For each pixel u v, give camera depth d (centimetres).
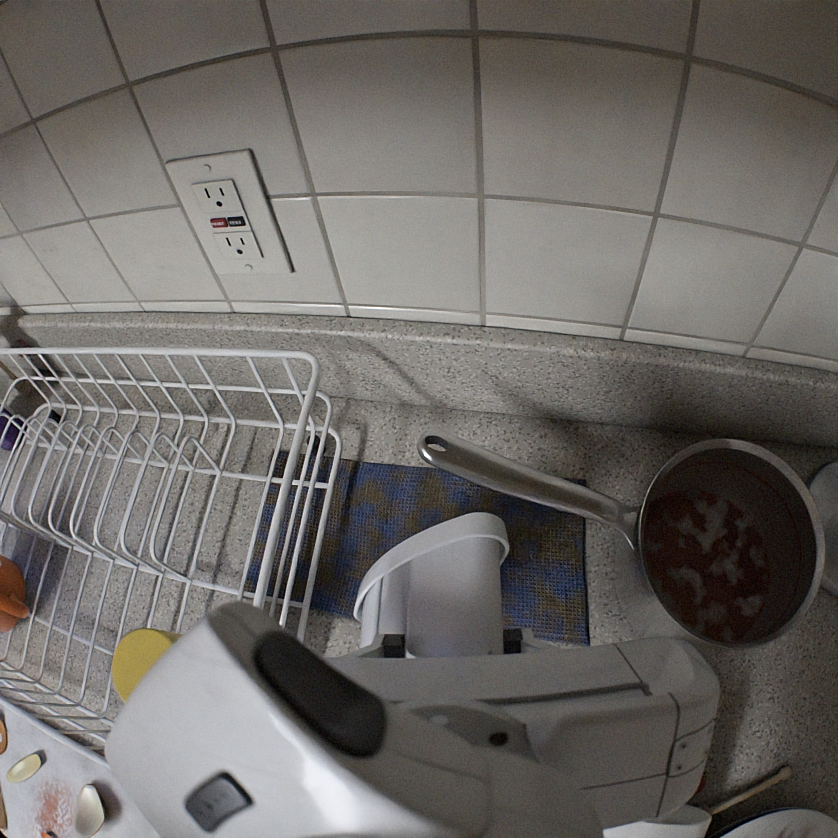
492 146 27.0
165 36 21.6
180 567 42.2
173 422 50.5
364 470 45.7
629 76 21.3
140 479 35.9
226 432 49.2
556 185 28.5
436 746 9.3
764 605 34.8
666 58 19.8
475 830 7.0
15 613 33.4
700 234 28.9
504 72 22.8
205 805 7.6
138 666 26.0
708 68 19.4
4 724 32.1
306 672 9.4
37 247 39.0
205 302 43.8
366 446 47.1
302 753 7.6
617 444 45.0
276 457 44.6
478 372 42.7
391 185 30.7
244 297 42.3
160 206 34.2
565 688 16.4
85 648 38.1
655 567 38.4
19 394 55.5
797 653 32.8
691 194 26.6
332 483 42.8
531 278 35.6
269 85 25.0
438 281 37.5
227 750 8.0
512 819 7.6
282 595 40.2
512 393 44.4
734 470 36.8
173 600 40.6
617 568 37.6
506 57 22.0
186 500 45.7
